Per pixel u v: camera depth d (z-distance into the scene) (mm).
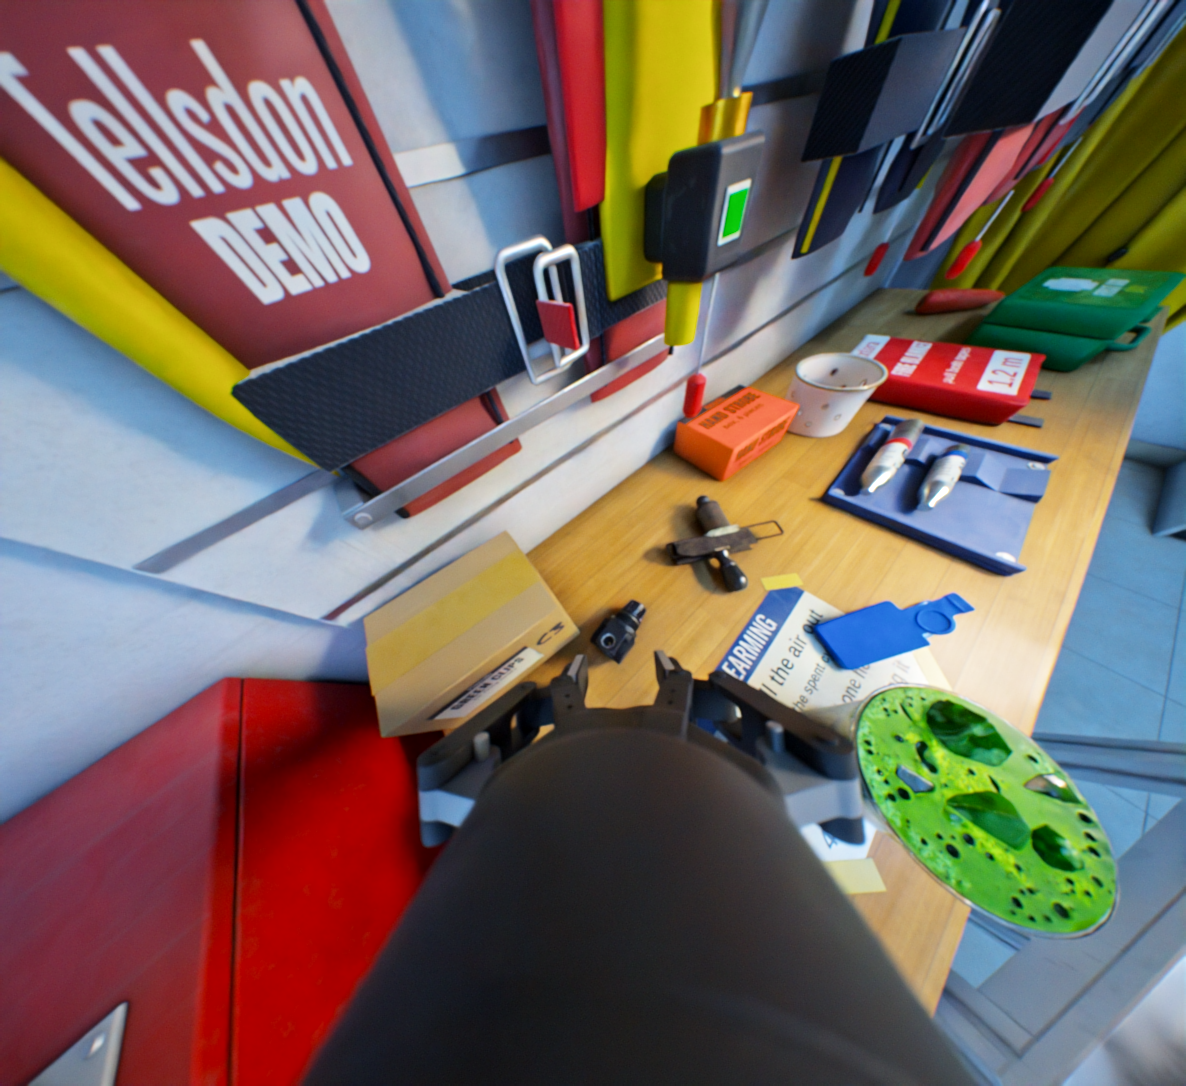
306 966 151
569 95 112
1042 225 564
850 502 318
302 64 81
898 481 335
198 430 129
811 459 385
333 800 219
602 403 293
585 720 78
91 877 153
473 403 178
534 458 277
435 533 252
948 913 160
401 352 131
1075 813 111
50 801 181
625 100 126
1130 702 809
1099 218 513
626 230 161
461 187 138
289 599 201
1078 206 526
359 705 304
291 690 252
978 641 234
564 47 103
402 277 121
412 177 126
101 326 82
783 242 330
